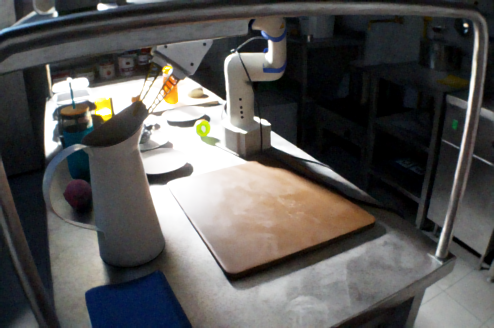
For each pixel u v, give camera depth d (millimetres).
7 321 1657
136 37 348
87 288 693
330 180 1037
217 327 613
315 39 3206
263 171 1066
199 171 1110
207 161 1165
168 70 1566
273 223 849
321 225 834
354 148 3358
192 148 1253
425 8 454
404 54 2883
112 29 315
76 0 384
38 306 376
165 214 919
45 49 316
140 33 349
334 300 655
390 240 795
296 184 997
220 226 846
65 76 3301
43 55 317
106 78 3473
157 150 1206
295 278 712
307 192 960
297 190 970
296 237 801
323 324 608
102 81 3419
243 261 740
